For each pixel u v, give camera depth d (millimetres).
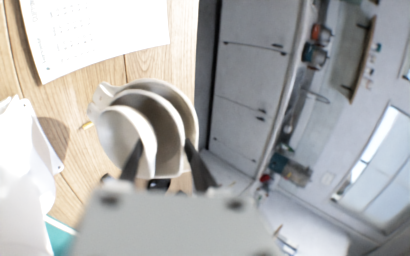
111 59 208
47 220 187
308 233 1805
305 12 865
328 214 1907
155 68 275
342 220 1753
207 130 2239
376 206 1378
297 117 1816
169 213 55
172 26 257
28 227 67
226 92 1692
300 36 976
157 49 259
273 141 1530
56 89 163
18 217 64
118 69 224
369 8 786
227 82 1632
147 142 134
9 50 90
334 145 1602
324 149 1709
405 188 1033
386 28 758
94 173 261
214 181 105
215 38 1573
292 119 1865
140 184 370
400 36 684
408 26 582
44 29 112
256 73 1378
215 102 1853
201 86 1761
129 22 193
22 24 89
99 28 166
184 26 275
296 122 1848
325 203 1880
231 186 1775
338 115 1456
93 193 51
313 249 1595
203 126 2125
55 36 127
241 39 1328
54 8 108
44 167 128
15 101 110
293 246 1457
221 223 56
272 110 1416
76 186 238
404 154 1011
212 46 1603
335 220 1808
